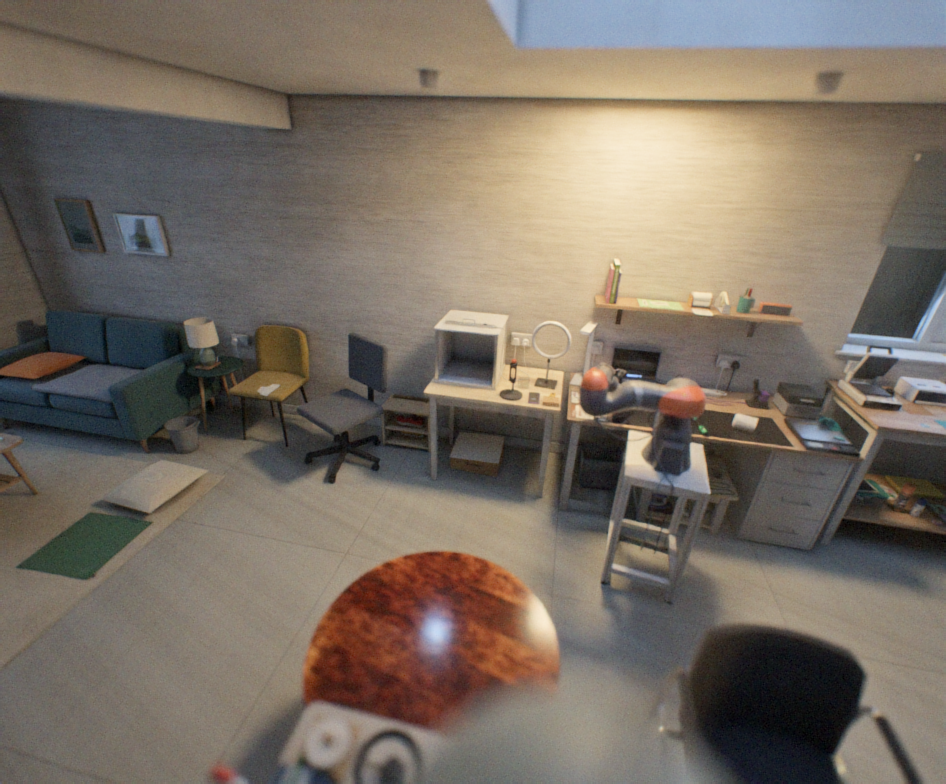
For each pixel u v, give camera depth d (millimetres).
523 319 3238
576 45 1497
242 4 1204
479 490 3208
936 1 76
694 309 2816
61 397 3314
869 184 88
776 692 1430
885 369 2673
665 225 2788
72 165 3450
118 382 3203
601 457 3370
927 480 3137
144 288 3808
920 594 2539
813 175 2526
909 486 2703
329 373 3793
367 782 1070
